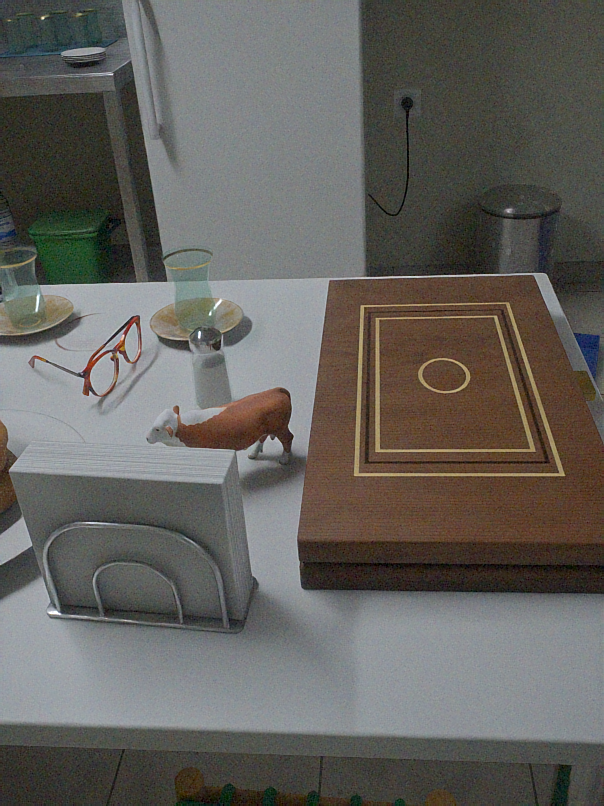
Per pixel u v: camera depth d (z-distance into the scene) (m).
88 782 1.279
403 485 0.613
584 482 0.603
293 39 1.839
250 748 0.505
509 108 2.476
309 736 0.493
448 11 2.345
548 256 2.452
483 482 0.611
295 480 0.707
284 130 1.950
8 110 2.602
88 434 0.790
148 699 0.520
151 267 2.582
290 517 0.665
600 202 2.610
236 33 1.841
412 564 0.576
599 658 0.526
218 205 2.065
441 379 0.743
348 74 1.870
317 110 1.919
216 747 0.507
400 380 0.746
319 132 1.946
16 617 0.588
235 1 1.806
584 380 0.740
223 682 0.528
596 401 0.785
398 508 0.591
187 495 0.511
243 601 0.567
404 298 0.896
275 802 0.832
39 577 0.622
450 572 0.572
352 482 0.620
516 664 0.526
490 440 0.656
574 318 2.534
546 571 0.566
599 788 0.583
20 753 1.331
